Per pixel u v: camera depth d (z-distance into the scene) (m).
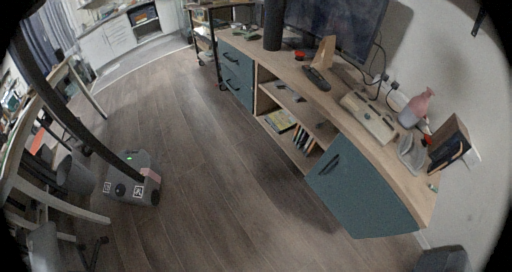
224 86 1.209
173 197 0.743
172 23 1.899
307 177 0.678
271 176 0.839
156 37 1.920
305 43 0.676
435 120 0.364
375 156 0.329
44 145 0.472
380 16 0.300
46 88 0.131
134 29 1.764
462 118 0.233
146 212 0.674
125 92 1.295
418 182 0.276
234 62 0.783
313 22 0.543
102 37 1.267
